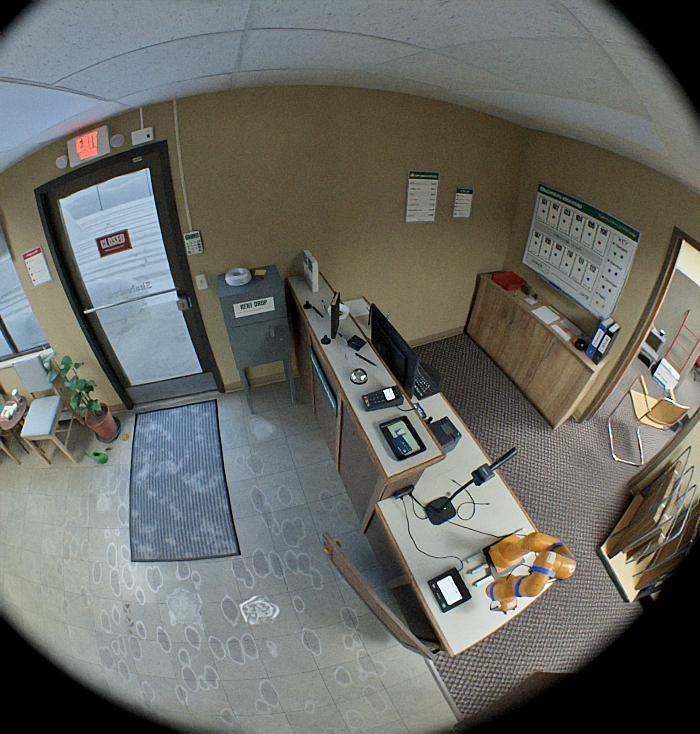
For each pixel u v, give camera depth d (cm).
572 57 30.5
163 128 136.2
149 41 40.7
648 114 29.9
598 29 13.3
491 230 260.0
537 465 184.2
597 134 96.9
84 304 181.6
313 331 170.3
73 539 127.4
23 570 79.9
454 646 53.7
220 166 163.6
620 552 84.0
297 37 61.0
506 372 270.5
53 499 149.5
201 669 72.7
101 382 218.6
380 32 55.0
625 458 156.7
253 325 199.1
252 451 219.1
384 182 203.0
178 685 56.6
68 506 149.8
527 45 36.8
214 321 225.5
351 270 238.7
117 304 185.9
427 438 111.2
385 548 119.6
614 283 157.9
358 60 89.0
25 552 95.2
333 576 139.0
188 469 200.8
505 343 263.7
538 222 227.8
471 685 53.5
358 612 116.7
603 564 88.9
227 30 48.1
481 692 45.5
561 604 80.6
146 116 127.2
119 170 143.2
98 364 208.3
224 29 47.0
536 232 234.0
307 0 35.9
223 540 156.6
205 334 228.1
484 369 281.9
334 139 174.7
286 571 141.8
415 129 183.2
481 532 95.3
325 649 95.1
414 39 57.0
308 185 189.2
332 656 90.6
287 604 122.2
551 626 69.3
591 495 144.0
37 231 132.8
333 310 153.5
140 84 76.6
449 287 284.6
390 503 115.1
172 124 136.9
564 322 211.4
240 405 257.2
